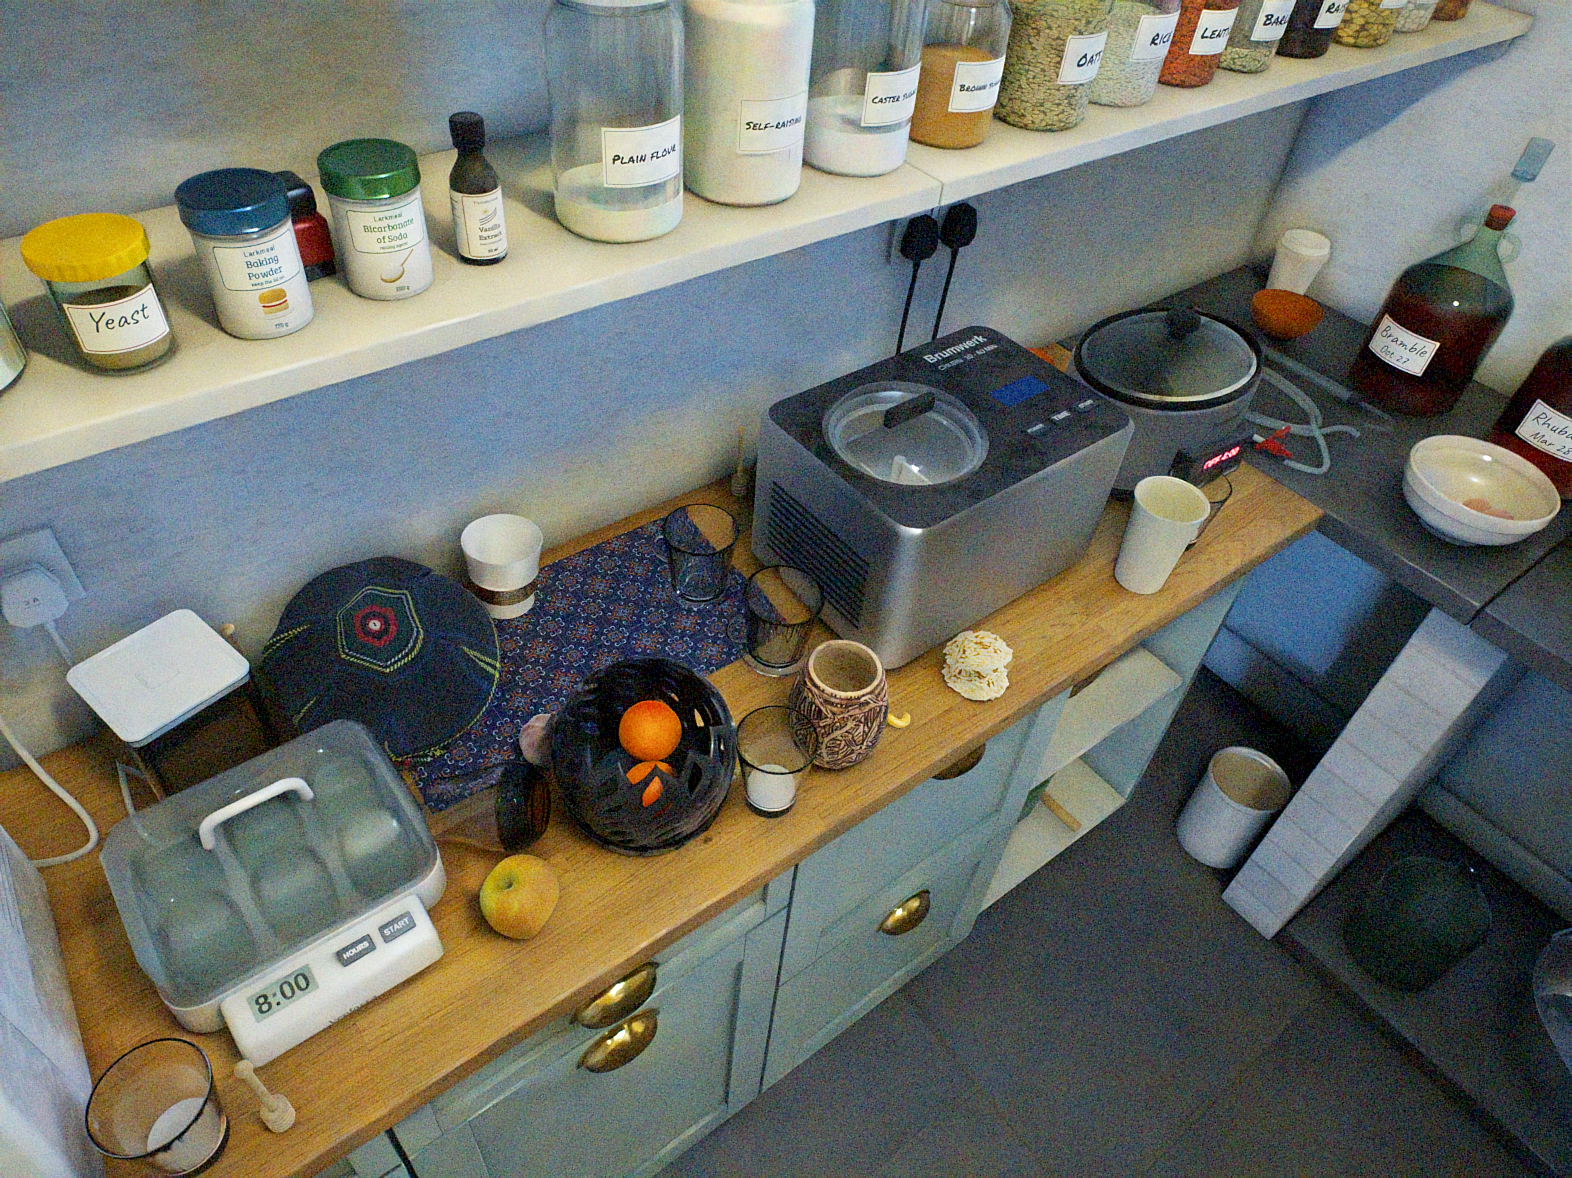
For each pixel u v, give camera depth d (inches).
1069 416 47.95
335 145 28.18
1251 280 78.31
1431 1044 71.37
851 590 46.05
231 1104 32.96
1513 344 67.73
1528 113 62.43
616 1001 40.28
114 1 28.90
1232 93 47.11
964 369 50.41
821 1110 67.37
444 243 32.13
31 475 35.06
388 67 34.28
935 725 45.85
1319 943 76.19
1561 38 59.85
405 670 41.47
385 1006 35.48
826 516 45.35
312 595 43.06
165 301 28.69
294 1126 32.64
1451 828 83.86
